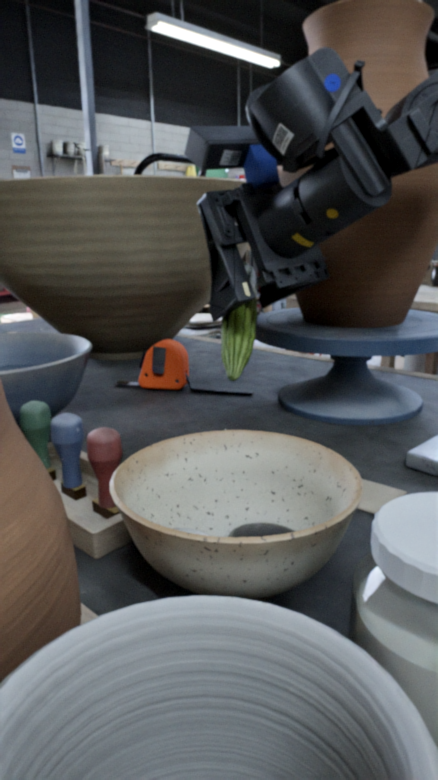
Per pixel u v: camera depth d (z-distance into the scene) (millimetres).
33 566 143
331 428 601
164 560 285
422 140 383
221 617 134
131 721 137
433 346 562
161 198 715
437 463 473
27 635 139
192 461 389
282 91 390
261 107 404
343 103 388
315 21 547
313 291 607
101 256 745
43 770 118
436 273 2247
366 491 452
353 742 116
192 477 388
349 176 401
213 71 5724
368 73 523
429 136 378
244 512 385
